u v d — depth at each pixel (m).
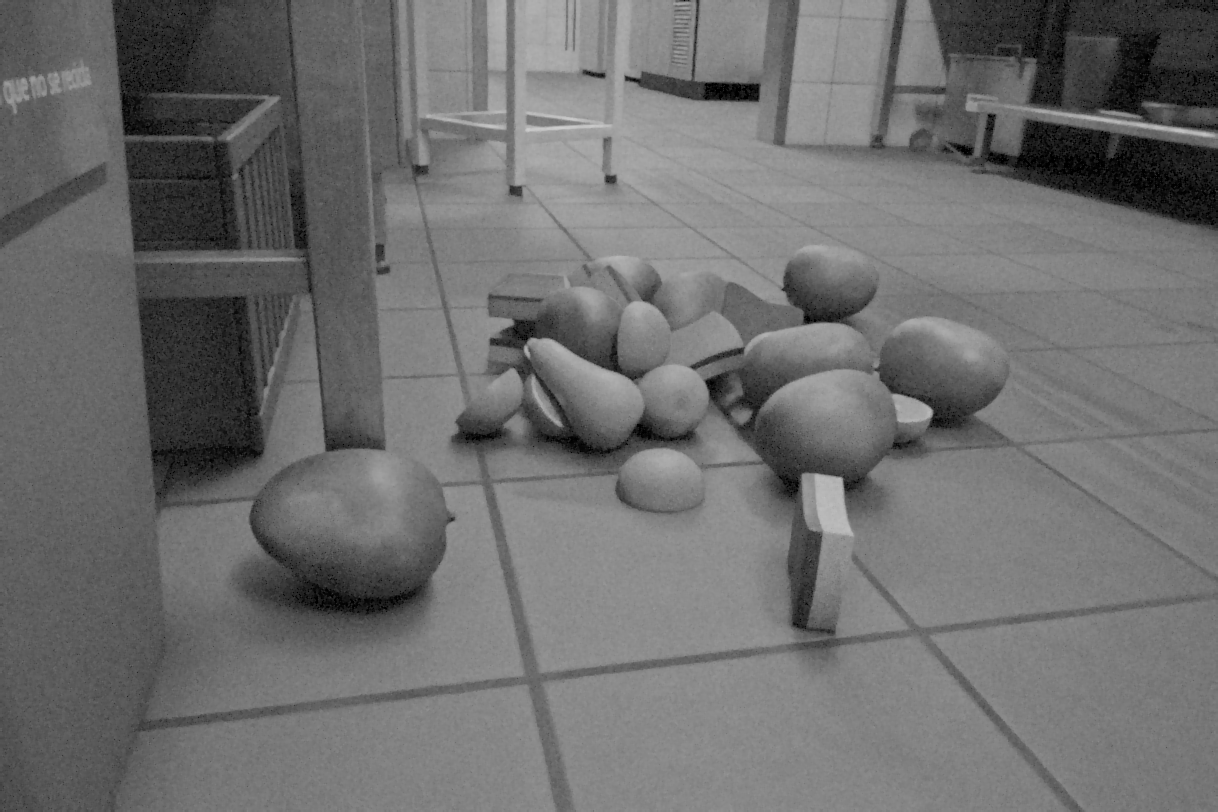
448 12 2.714
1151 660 0.561
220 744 0.466
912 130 3.199
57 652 0.347
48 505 0.338
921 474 0.789
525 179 1.990
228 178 0.677
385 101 1.219
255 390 0.742
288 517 0.547
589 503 0.717
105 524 0.409
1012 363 1.074
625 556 0.647
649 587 0.612
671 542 0.667
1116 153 2.706
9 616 0.302
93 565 0.392
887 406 0.721
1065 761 0.479
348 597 0.588
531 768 0.459
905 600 0.611
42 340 0.332
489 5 6.899
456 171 2.267
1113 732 0.501
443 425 0.843
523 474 0.758
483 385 0.940
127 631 0.445
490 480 0.746
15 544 0.307
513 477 0.753
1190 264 1.618
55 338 0.346
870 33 3.033
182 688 0.503
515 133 1.933
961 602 0.611
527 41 7.058
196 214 0.681
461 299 1.227
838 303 1.159
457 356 1.018
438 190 2.004
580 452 0.802
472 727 0.484
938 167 2.725
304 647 0.540
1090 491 0.772
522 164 1.971
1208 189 2.523
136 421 0.462
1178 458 0.842
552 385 0.800
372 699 0.501
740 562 0.646
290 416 0.848
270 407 0.808
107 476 0.412
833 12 2.978
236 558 0.624
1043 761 0.478
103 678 0.406
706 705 0.507
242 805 0.430
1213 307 1.350
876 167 2.666
